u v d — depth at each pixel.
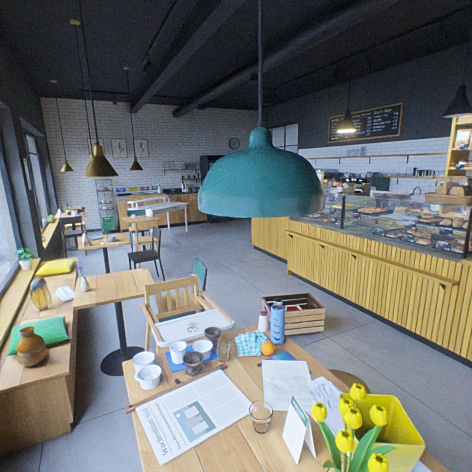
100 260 5.476
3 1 2.895
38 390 1.789
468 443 1.793
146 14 3.207
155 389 1.271
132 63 4.723
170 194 8.035
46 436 1.868
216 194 0.766
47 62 4.589
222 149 8.971
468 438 1.825
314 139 7.171
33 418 1.811
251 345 1.519
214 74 5.401
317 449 0.989
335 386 1.251
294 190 0.732
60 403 1.863
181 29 3.547
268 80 5.876
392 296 2.938
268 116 8.772
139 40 3.866
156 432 1.055
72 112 7.127
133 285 2.413
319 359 2.587
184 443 1.013
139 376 1.293
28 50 4.107
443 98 4.554
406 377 2.349
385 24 3.576
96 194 7.727
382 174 5.583
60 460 1.747
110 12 3.148
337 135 6.488
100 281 2.513
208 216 8.620
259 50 0.802
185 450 0.989
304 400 1.192
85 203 7.662
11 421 1.760
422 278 2.642
